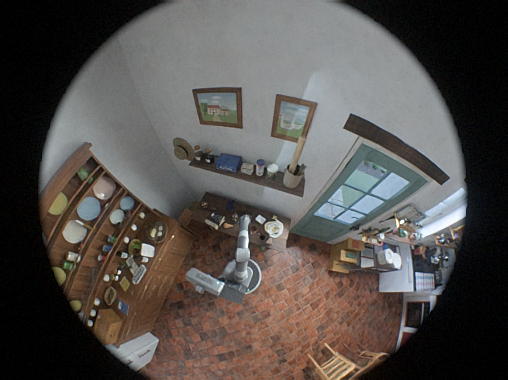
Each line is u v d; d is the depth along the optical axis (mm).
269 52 439
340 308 1471
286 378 768
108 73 429
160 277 1347
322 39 301
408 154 501
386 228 1194
